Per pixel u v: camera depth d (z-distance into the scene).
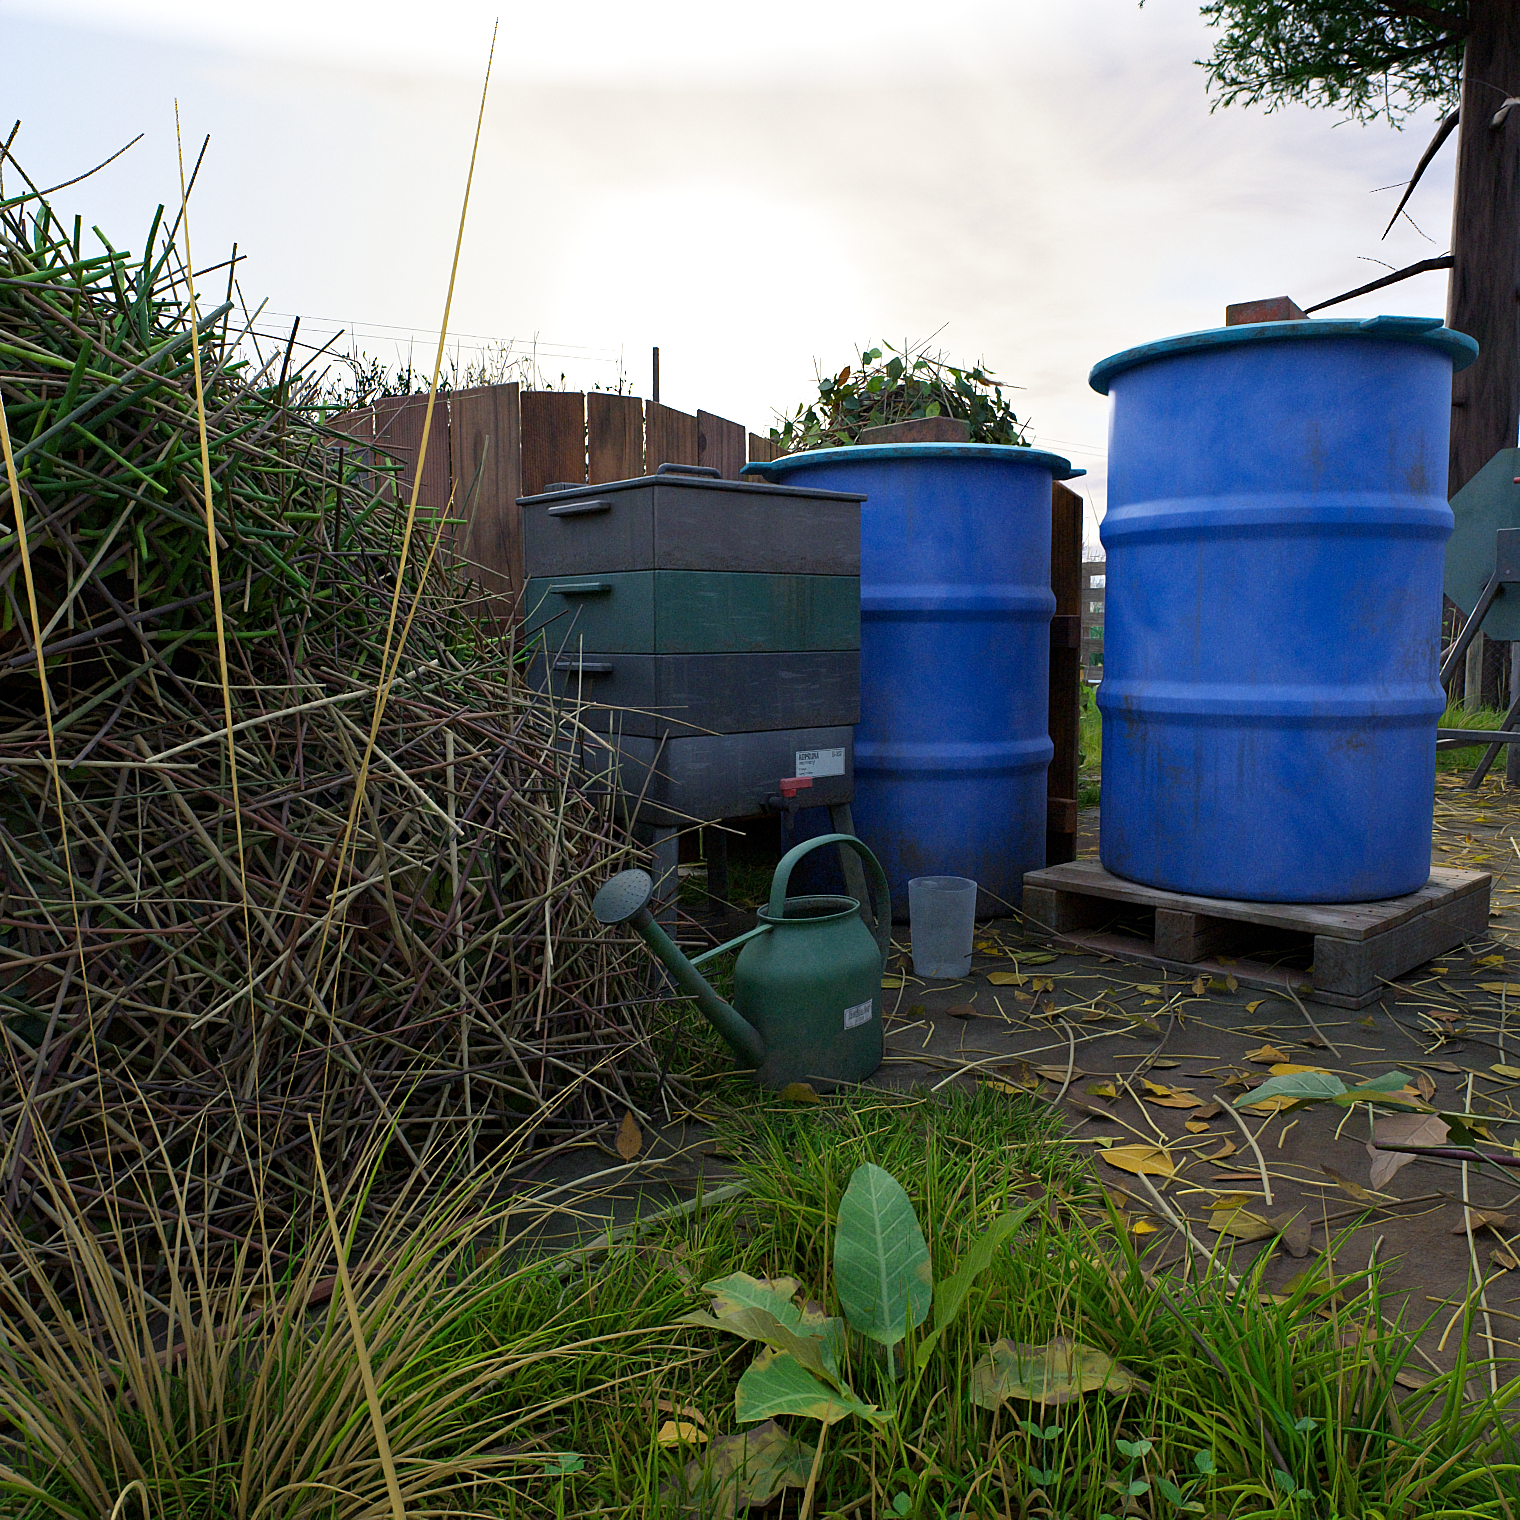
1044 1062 1.636
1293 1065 1.606
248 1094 1.094
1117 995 1.933
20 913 0.992
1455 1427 0.774
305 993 1.162
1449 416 2.015
